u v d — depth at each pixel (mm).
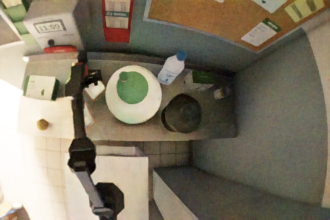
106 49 697
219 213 540
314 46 386
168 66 631
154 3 410
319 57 370
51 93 574
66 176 606
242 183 865
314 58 399
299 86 506
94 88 688
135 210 692
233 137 937
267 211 456
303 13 303
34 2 234
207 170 1329
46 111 606
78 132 427
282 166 583
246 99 893
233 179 961
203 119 880
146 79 624
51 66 638
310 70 433
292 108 552
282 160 589
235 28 511
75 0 282
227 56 780
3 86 1050
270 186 636
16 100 1132
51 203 1132
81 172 379
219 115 922
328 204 264
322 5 216
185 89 854
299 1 263
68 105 653
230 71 935
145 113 604
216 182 984
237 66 894
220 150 1157
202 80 764
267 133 711
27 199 1006
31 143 1162
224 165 1086
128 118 586
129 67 614
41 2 244
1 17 222
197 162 1539
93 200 462
